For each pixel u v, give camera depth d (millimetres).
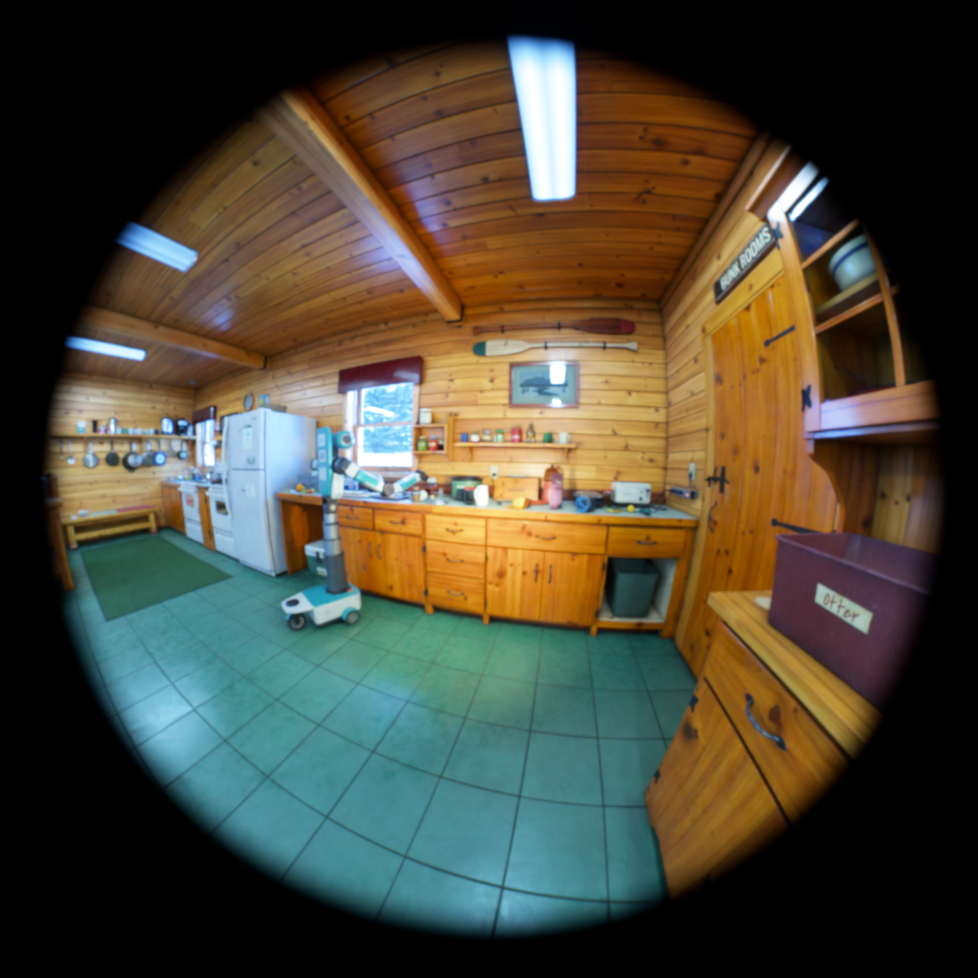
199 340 1934
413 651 1503
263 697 920
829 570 262
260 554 2184
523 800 645
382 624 1759
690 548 1493
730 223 800
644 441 2044
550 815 583
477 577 1816
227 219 823
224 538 2499
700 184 740
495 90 482
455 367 2347
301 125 436
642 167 746
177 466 3386
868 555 308
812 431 403
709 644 1107
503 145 732
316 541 2729
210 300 1463
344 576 1784
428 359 2399
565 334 2100
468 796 659
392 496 2001
